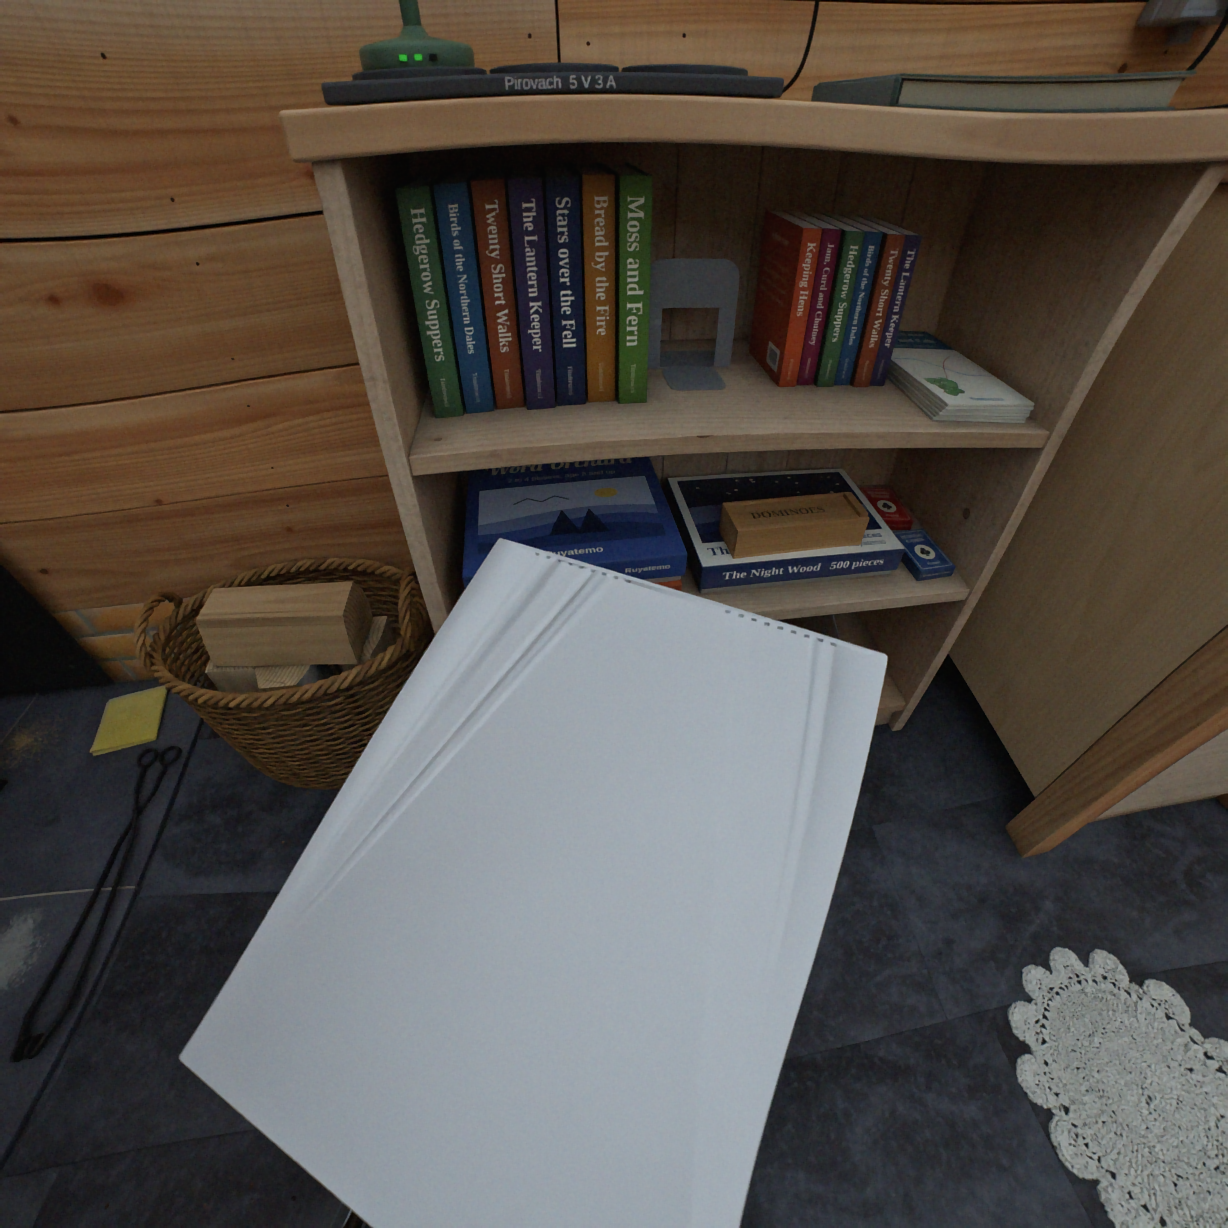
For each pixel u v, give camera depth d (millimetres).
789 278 569
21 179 534
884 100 396
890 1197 559
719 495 843
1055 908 771
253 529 889
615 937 280
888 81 388
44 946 731
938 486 823
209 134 528
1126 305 487
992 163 610
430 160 565
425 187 435
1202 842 833
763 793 314
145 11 467
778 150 594
